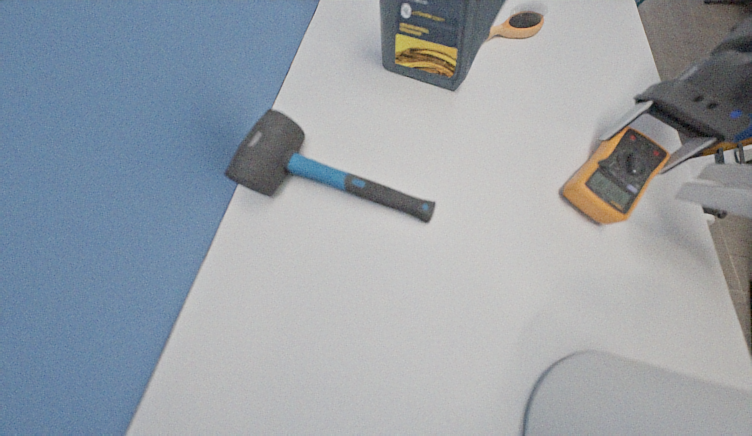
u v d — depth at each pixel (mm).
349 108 344
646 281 271
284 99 346
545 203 301
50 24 127
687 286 270
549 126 345
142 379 214
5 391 133
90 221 158
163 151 198
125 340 194
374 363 233
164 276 218
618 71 391
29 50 121
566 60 396
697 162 426
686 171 326
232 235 273
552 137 338
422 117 343
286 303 249
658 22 1607
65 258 149
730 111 237
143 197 188
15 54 117
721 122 243
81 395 170
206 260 262
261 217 282
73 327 159
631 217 298
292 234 276
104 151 159
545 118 350
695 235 293
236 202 287
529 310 255
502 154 325
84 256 158
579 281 268
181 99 205
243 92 278
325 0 429
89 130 149
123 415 203
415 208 262
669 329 254
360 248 273
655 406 145
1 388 132
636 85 381
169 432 209
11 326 131
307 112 339
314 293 254
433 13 273
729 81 232
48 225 139
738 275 1010
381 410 220
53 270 144
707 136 272
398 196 263
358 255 270
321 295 253
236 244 269
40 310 142
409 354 237
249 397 220
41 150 131
